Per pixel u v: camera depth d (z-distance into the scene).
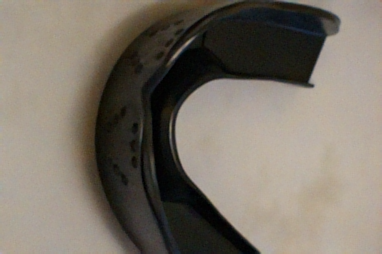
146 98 0.175
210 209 0.193
